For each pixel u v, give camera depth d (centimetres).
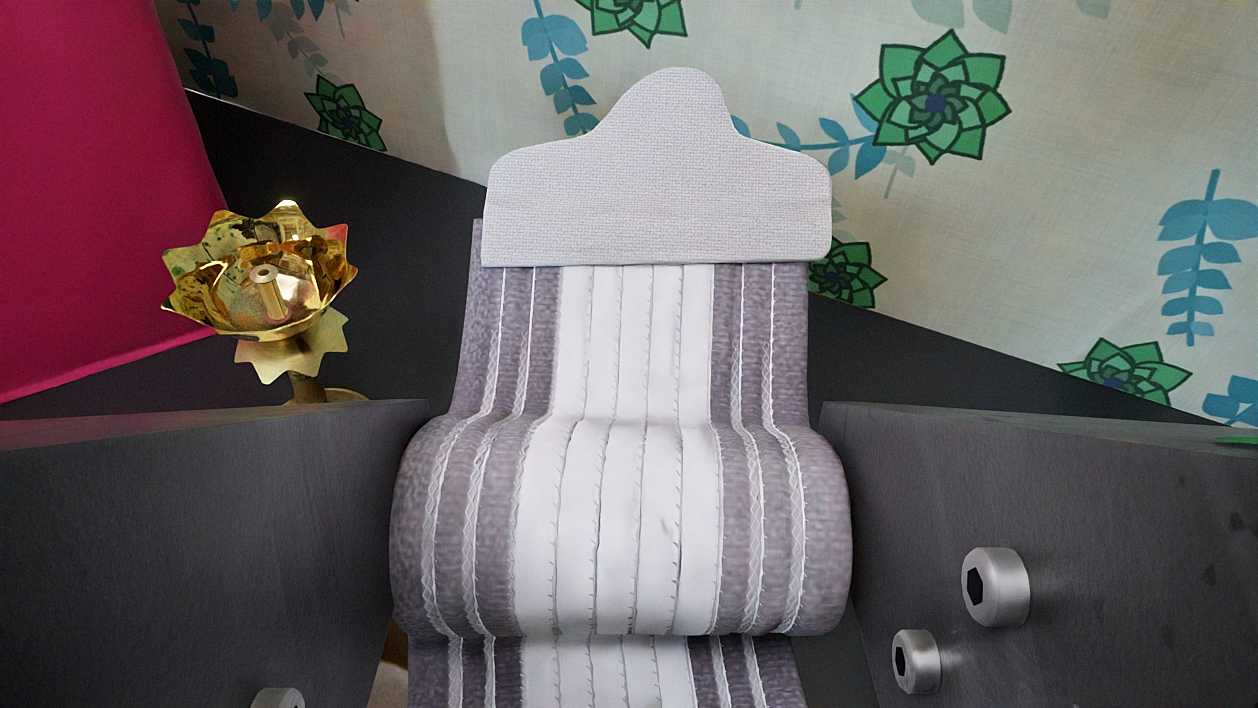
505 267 14.4
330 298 40.9
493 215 14.4
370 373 52.8
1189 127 43.5
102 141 41.7
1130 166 46.0
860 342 57.9
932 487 8.0
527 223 14.3
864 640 10.3
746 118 53.0
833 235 56.8
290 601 7.4
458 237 61.9
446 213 63.7
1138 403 56.1
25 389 49.5
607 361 14.1
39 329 47.4
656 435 11.7
